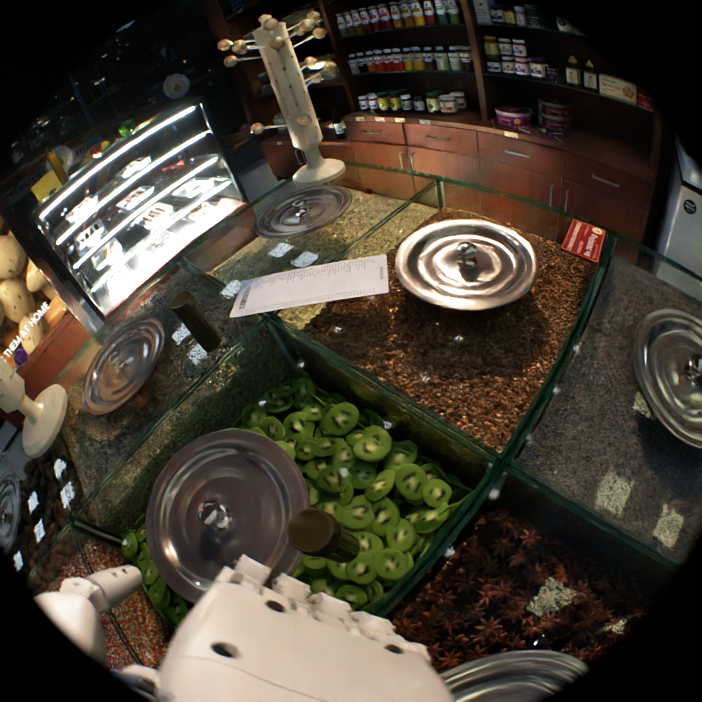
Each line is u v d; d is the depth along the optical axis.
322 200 0.639
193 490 0.330
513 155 1.406
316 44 1.938
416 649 0.093
